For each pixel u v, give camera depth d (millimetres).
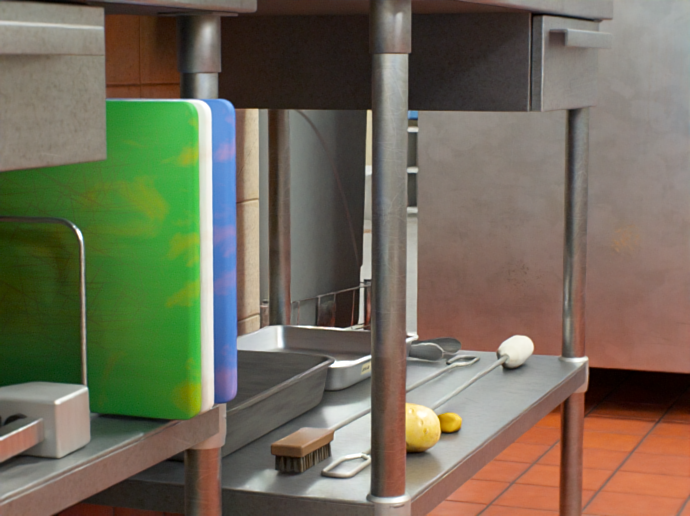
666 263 3471
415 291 5634
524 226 3570
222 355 1610
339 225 4029
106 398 1568
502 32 2224
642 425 3526
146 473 1884
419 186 3643
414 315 5087
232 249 1595
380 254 1729
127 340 1553
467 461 1984
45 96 1299
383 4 1692
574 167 2569
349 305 4106
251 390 2317
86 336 1560
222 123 1581
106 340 1561
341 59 2309
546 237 3556
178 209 1518
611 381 4020
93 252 1555
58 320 1577
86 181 1548
